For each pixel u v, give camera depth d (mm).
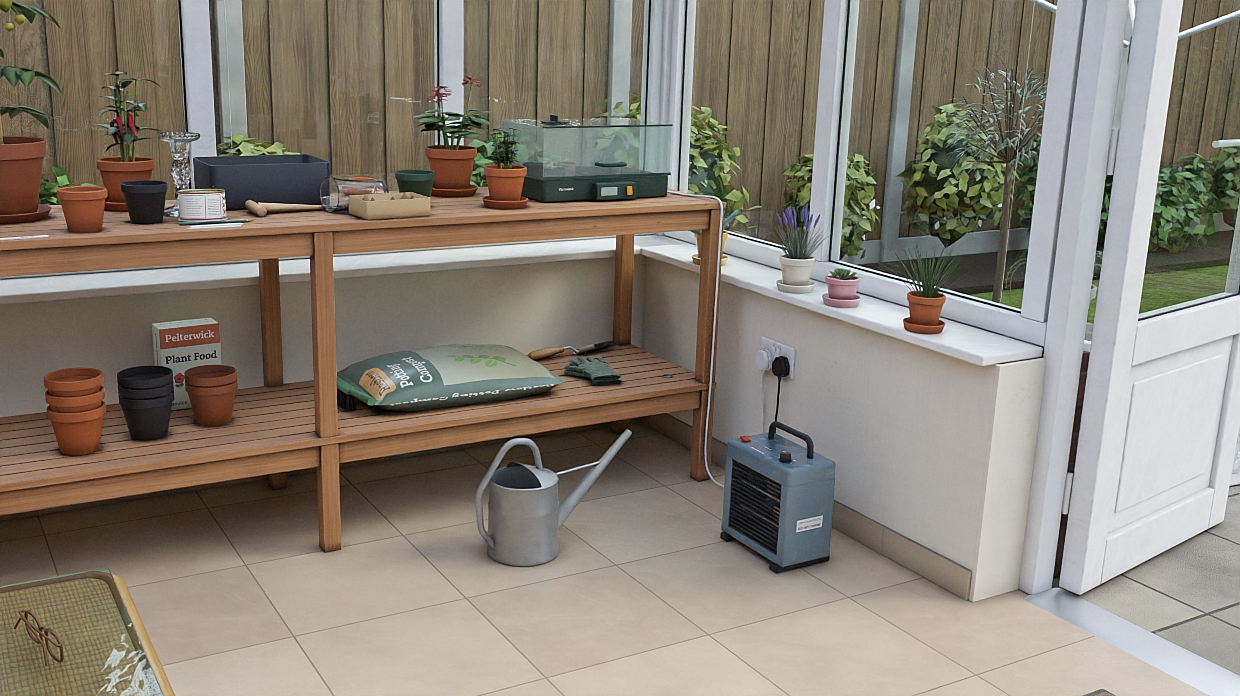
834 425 3261
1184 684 2549
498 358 3347
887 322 3017
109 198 2947
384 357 3350
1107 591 2967
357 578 2912
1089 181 2686
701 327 3495
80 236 2595
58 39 4633
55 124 4696
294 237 2827
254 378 3432
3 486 2623
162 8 4799
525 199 3210
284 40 5054
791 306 3367
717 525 3287
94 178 4811
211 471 2858
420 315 3642
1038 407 2845
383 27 5258
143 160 3014
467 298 3707
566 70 5743
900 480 3063
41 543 3047
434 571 2961
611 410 3390
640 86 5964
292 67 5096
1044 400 2836
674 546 3146
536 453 3032
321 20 5119
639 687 2472
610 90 5846
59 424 2770
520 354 3471
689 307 3804
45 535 3094
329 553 3042
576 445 3875
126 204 2765
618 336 3907
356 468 3619
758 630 2721
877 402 3106
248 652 2559
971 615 2822
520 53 5606
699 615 2782
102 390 2810
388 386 3162
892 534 3091
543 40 5640
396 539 3136
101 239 2606
